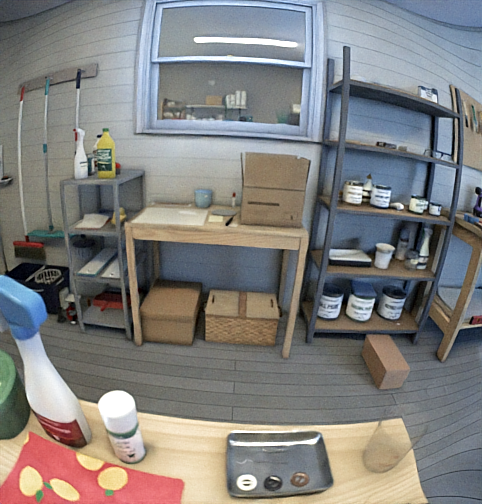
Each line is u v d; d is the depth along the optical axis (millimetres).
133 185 1897
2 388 311
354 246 1957
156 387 1441
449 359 1608
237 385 1492
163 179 1875
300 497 283
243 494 278
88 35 1528
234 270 2070
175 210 1729
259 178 1433
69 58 1589
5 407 290
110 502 249
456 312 1522
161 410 1306
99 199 1924
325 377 1553
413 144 1683
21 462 247
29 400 302
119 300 2003
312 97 1638
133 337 1806
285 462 336
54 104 1713
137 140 1793
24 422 327
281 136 1708
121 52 1587
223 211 1731
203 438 373
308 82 1660
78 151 1454
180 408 1328
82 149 1467
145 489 284
